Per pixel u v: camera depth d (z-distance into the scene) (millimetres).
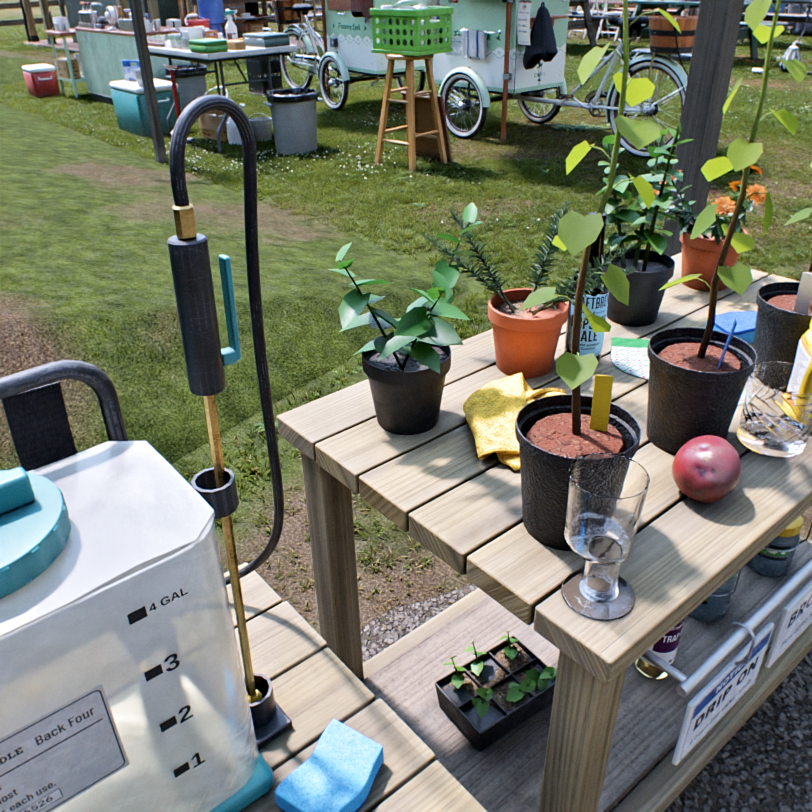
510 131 6309
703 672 731
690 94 2336
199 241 565
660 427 918
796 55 9194
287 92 5832
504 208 4373
